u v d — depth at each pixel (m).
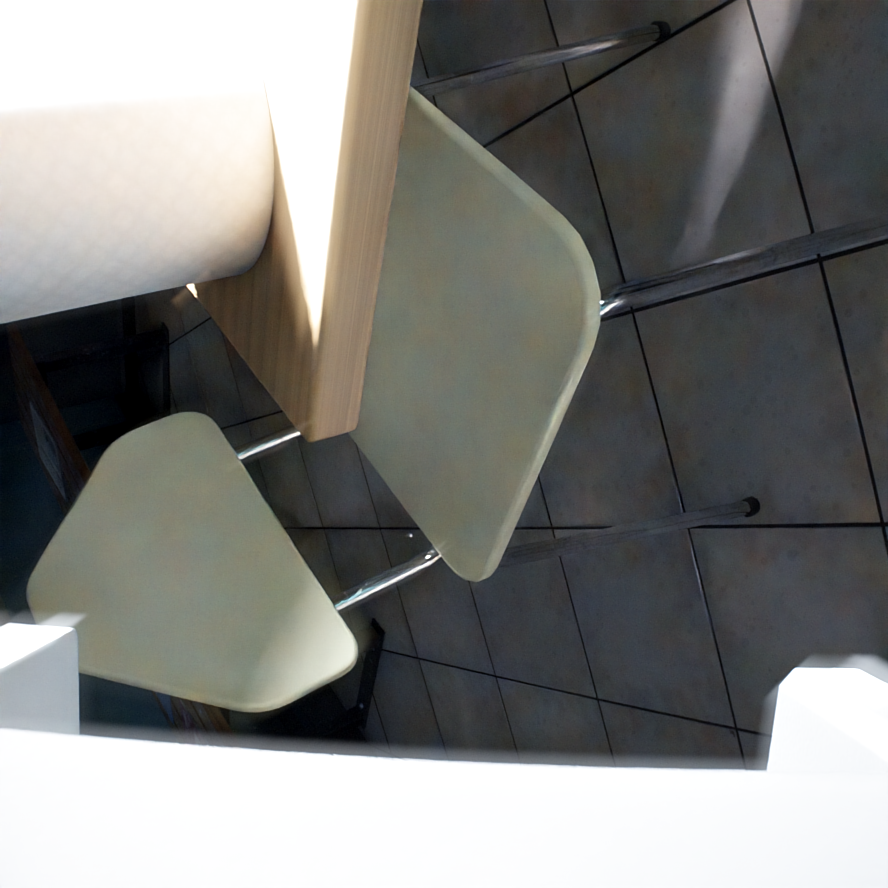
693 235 1.129
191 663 0.836
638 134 1.155
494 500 0.817
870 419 0.994
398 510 1.950
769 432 1.115
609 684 1.512
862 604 1.064
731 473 1.182
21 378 2.787
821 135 0.949
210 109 0.327
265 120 0.340
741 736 1.289
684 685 1.361
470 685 1.900
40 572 0.883
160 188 0.325
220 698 0.817
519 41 1.281
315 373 0.369
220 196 0.341
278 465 2.431
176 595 0.881
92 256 0.327
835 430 1.036
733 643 1.256
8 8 0.302
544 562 1.572
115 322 3.121
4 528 2.773
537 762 1.766
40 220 0.305
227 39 0.333
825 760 0.085
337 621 0.879
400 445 0.928
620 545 1.399
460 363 0.804
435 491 0.896
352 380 0.382
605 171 1.219
